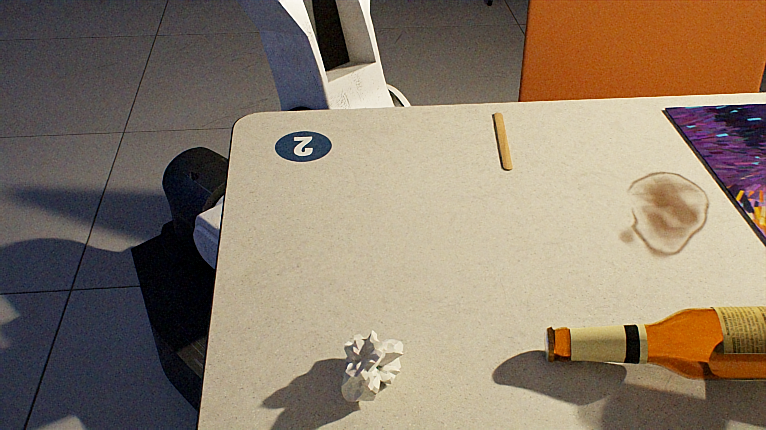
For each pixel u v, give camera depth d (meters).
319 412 0.508
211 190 1.370
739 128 0.799
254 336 0.561
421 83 2.435
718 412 0.511
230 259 0.629
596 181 0.724
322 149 0.763
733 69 1.245
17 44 2.632
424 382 0.529
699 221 0.677
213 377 0.530
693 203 0.698
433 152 0.762
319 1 0.989
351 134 0.787
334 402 0.514
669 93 1.268
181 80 2.435
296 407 0.511
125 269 1.717
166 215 1.876
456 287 0.606
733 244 0.652
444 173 0.732
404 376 0.533
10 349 1.525
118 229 1.831
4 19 2.796
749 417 0.508
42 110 2.275
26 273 1.703
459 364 0.542
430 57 2.584
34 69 2.485
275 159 0.749
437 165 0.743
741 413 0.511
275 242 0.648
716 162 0.747
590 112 0.828
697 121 0.809
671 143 0.780
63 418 1.394
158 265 1.474
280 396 0.518
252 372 0.534
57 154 2.087
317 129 0.794
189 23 2.785
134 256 1.494
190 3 2.933
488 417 0.506
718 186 0.720
